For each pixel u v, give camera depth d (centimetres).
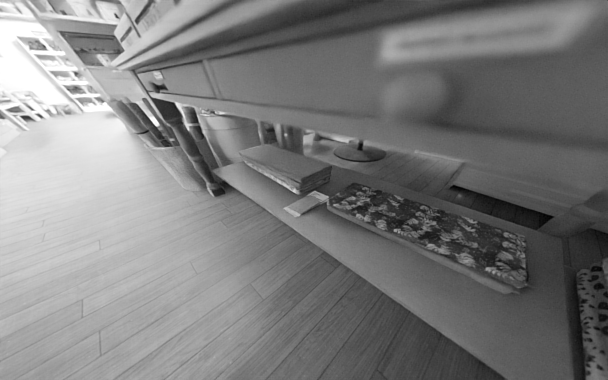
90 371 42.8
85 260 69.7
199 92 32.4
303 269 64.4
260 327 49.6
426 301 39.0
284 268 64.9
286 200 72.5
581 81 6.9
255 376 41.4
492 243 44.5
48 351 46.1
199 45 21.1
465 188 101.4
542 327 34.6
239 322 50.7
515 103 8.3
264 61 17.4
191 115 91.2
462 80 9.0
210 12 14.0
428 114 8.4
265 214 91.0
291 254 70.0
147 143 86.9
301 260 67.6
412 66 10.0
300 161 82.8
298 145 142.3
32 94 382.5
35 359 44.9
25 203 104.1
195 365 43.3
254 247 73.3
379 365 42.6
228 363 43.4
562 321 35.4
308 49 13.6
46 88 399.3
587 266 63.0
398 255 49.2
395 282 42.8
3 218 92.8
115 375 42.1
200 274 63.6
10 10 320.5
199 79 29.3
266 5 10.9
